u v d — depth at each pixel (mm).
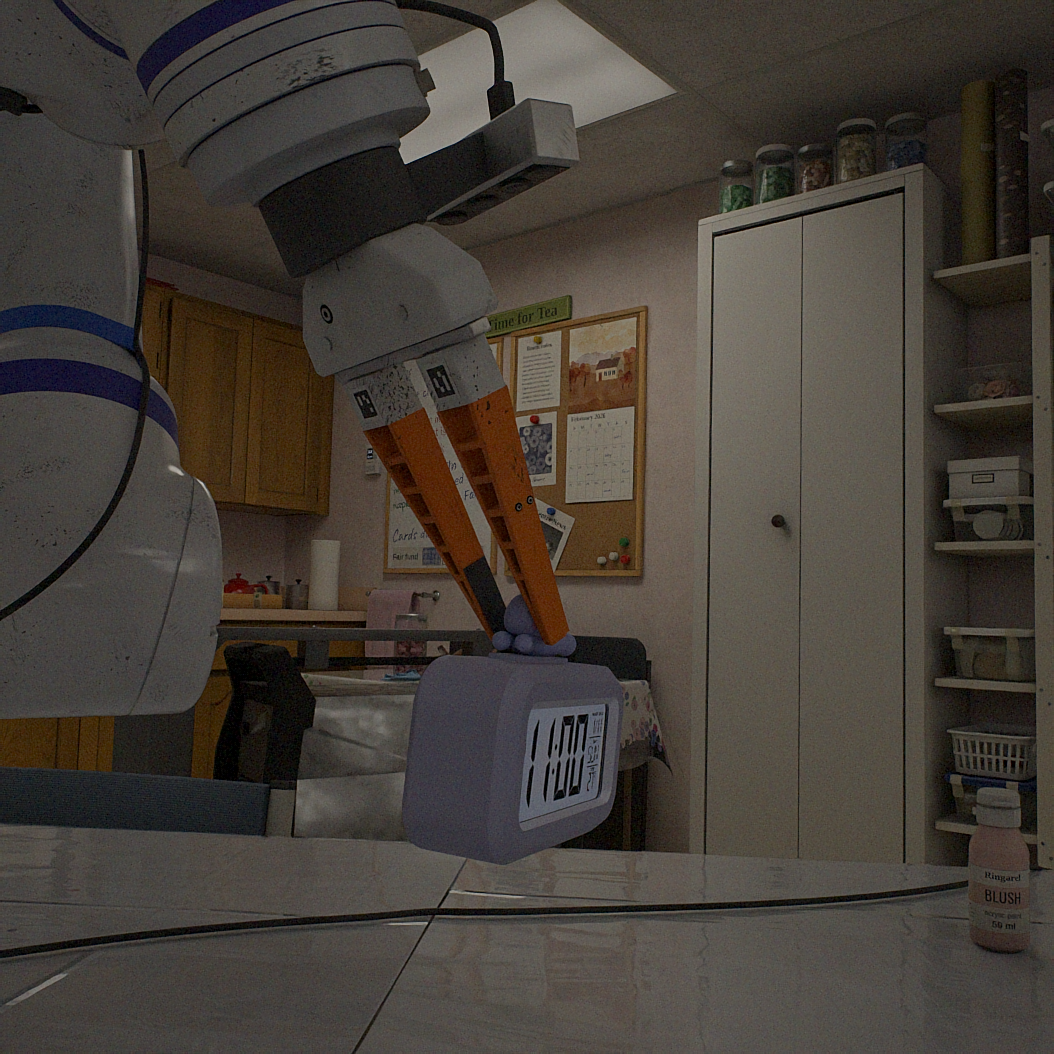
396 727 1820
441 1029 505
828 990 572
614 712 488
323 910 695
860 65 2570
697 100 2766
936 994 571
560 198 3456
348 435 4356
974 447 2696
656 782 3244
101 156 783
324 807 1723
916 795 2392
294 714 1719
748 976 591
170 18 343
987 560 2653
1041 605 2251
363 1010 523
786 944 650
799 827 2573
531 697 392
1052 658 2229
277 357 4200
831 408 2603
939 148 2816
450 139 3049
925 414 2459
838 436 2585
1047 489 2261
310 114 351
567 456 3551
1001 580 2627
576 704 444
